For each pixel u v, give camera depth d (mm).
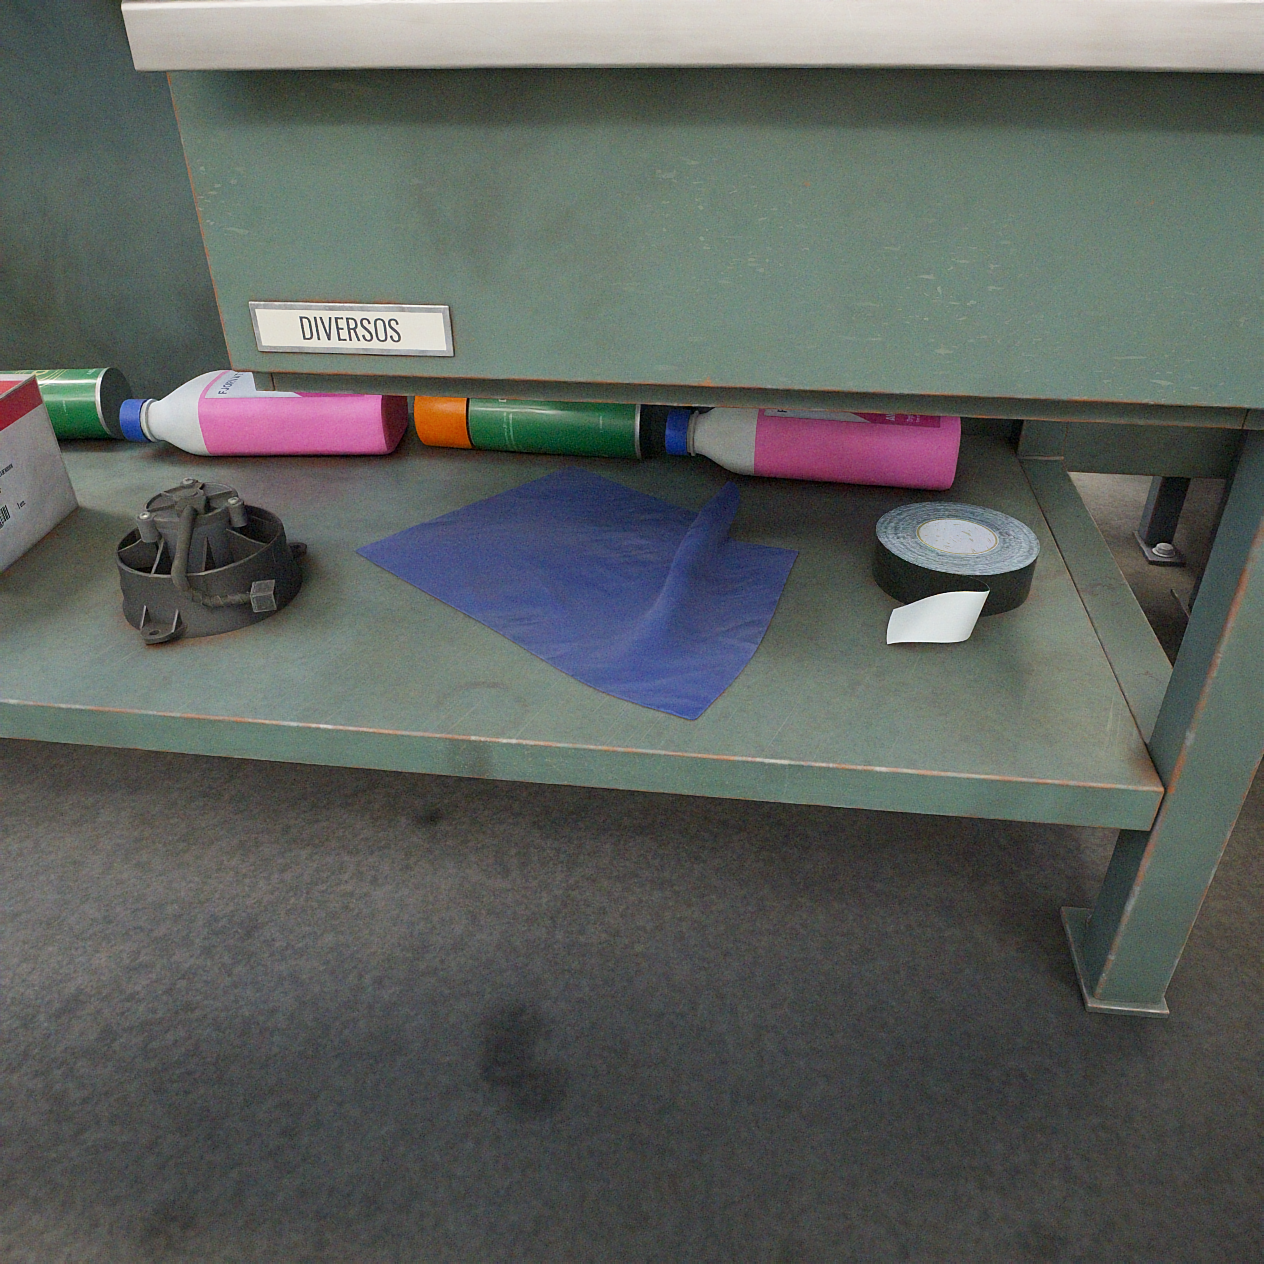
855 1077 577
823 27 337
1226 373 408
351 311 440
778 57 344
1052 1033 600
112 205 973
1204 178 372
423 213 416
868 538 761
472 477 861
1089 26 327
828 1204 516
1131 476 1276
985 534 705
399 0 349
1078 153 373
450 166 405
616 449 867
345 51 360
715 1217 512
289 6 354
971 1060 586
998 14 329
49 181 968
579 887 702
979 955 649
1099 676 608
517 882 707
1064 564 726
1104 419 442
